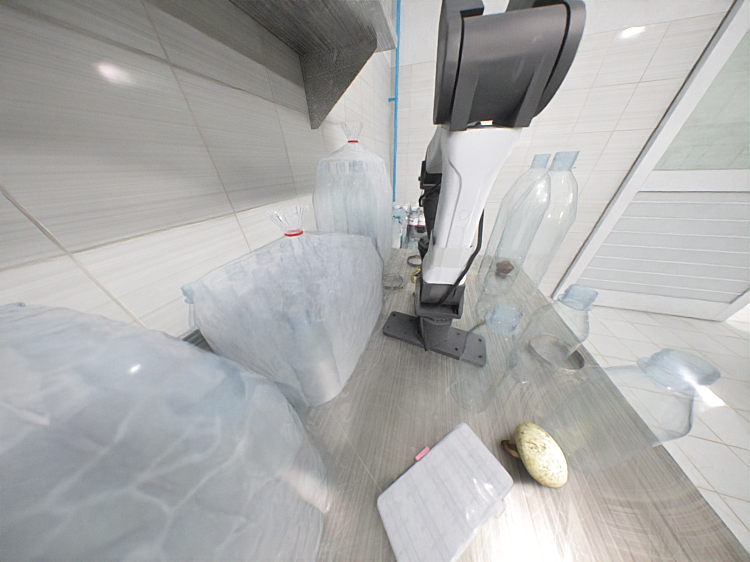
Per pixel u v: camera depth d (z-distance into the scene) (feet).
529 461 0.639
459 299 1.009
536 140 3.952
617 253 4.491
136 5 0.744
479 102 0.502
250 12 1.111
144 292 0.868
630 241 4.302
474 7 0.466
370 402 0.918
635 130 3.515
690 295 4.527
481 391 0.947
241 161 1.218
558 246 4.870
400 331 1.257
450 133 0.557
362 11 1.131
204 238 1.072
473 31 0.431
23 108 0.569
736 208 3.592
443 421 0.842
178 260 0.972
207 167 1.043
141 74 0.778
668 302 4.698
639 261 4.454
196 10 0.916
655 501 0.631
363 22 1.218
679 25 2.863
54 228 0.640
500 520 0.606
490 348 1.163
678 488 0.654
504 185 4.509
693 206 3.735
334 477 0.701
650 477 0.678
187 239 0.997
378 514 0.624
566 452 0.742
